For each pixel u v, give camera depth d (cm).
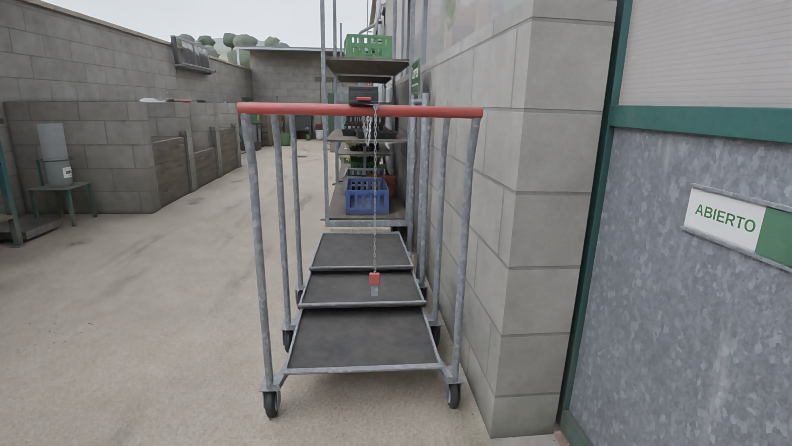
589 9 93.1
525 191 103.6
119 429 122.7
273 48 1020.4
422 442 122.4
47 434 119.1
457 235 165.6
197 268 246.4
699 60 75.4
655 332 87.8
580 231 108.2
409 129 266.6
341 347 141.5
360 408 135.8
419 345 143.9
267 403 125.8
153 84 582.4
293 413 132.6
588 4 92.8
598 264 109.6
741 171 67.1
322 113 100.2
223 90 892.8
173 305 200.7
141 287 218.9
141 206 361.1
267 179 540.0
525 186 103.3
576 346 118.8
